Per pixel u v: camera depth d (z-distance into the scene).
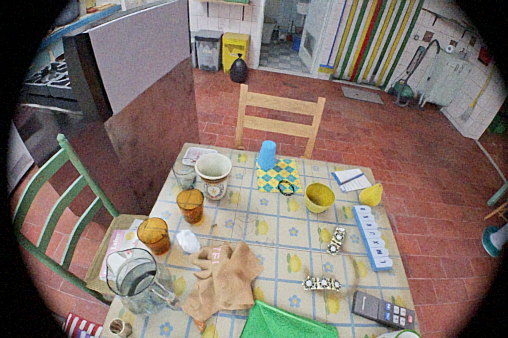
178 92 1.210
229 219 0.692
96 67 0.626
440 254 1.519
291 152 2.120
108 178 0.949
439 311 1.223
